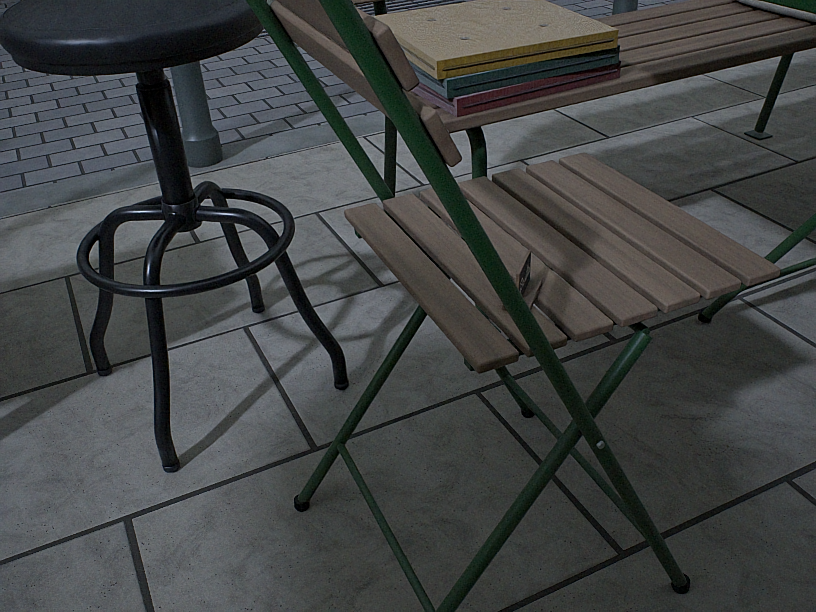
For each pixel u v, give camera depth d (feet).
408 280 2.842
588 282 2.770
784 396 4.524
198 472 4.264
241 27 3.501
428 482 4.115
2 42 3.434
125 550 3.847
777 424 4.340
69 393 4.881
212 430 4.534
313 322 4.521
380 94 1.794
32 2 3.541
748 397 4.533
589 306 2.648
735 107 8.229
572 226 3.110
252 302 5.455
